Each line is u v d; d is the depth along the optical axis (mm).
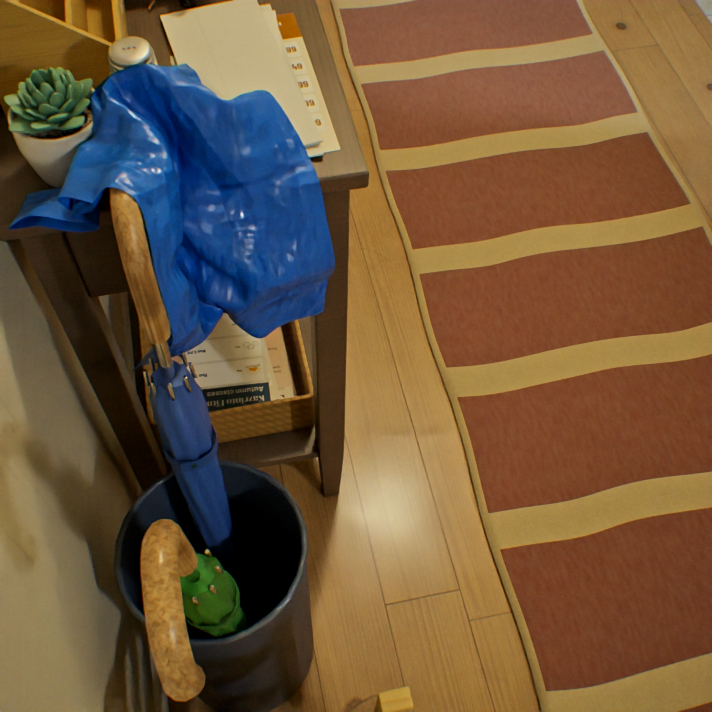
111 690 946
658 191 1847
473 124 1963
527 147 1923
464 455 1507
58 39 754
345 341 1043
